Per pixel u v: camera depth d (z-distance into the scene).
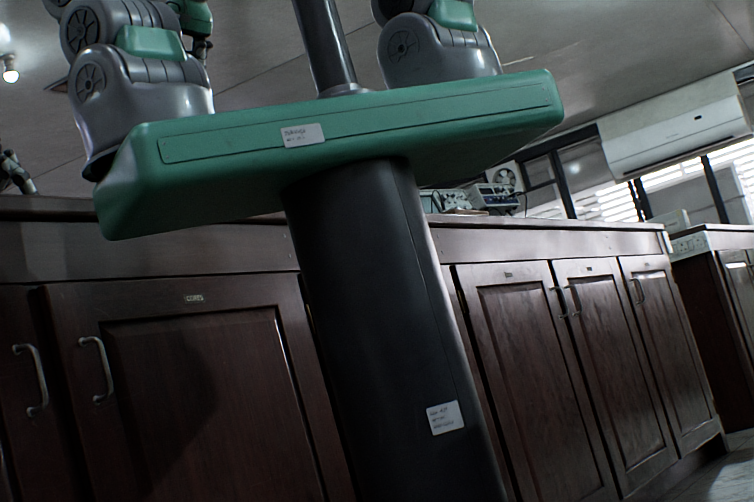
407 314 1.342
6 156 1.734
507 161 10.338
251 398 1.792
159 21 1.423
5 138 7.971
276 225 2.039
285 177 1.348
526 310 2.892
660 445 3.496
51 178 9.203
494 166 10.398
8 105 7.339
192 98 1.368
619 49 8.705
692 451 3.835
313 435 1.910
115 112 1.337
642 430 3.383
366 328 1.340
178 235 1.787
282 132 1.304
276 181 1.356
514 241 3.012
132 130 1.248
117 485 1.488
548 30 8.212
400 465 1.318
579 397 3.025
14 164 1.746
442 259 2.594
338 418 2.018
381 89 8.670
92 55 1.356
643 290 3.849
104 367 1.492
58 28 6.349
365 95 1.366
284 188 1.406
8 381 1.387
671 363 3.865
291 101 8.606
